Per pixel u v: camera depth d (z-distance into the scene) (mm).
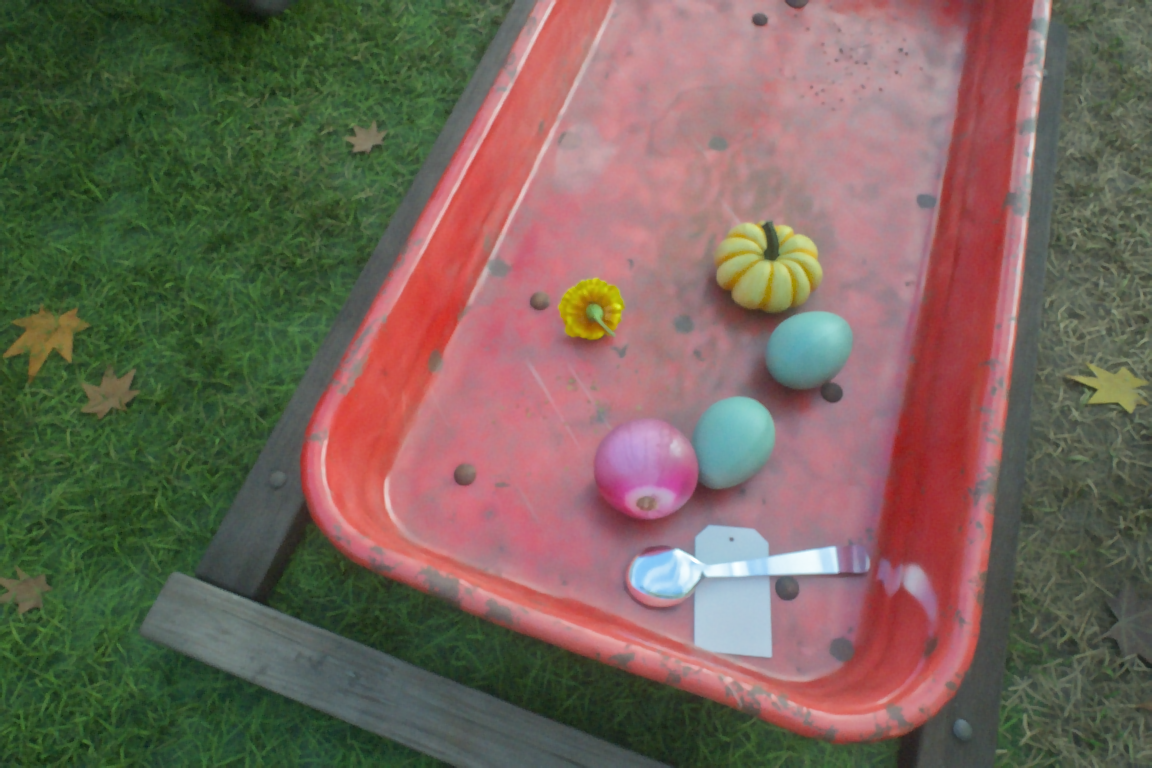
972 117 691
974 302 555
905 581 498
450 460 578
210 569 744
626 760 639
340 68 1082
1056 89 1021
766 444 535
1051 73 1034
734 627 525
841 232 670
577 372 610
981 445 480
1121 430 858
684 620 529
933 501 503
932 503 503
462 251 602
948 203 666
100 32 1111
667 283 646
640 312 634
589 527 557
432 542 550
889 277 650
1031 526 808
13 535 790
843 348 564
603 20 774
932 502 503
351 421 508
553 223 672
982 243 578
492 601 437
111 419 855
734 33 775
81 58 1070
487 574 537
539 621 433
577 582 540
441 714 653
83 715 719
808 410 597
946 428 522
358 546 449
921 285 643
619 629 472
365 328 513
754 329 628
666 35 773
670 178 694
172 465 828
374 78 1065
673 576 528
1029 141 588
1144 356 896
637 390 604
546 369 611
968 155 669
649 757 701
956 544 459
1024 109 603
